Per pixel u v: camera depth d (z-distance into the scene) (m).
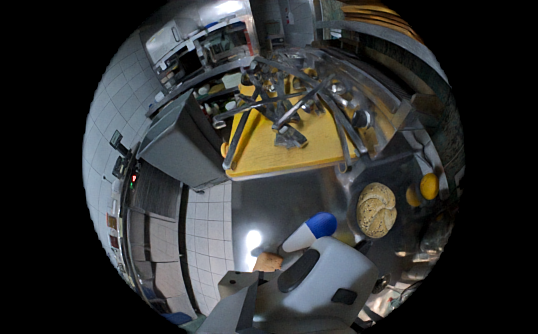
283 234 0.189
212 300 0.496
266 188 0.239
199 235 0.942
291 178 0.242
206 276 0.685
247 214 0.217
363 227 0.143
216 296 0.543
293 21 0.954
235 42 1.020
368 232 0.134
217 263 0.780
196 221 1.027
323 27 0.241
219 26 0.482
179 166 0.716
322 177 0.232
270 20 1.399
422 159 0.182
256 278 0.079
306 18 0.635
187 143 0.603
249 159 0.257
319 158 0.233
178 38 0.428
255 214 0.215
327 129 0.269
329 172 0.235
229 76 0.986
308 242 0.157
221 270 0.739
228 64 0.824
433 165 0.140
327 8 0.279
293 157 0.243
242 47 1.111
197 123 0.807
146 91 0.852
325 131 0.267
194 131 0.676
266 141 0.275
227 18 0.419
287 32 1.493
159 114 0.715
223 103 1.312
